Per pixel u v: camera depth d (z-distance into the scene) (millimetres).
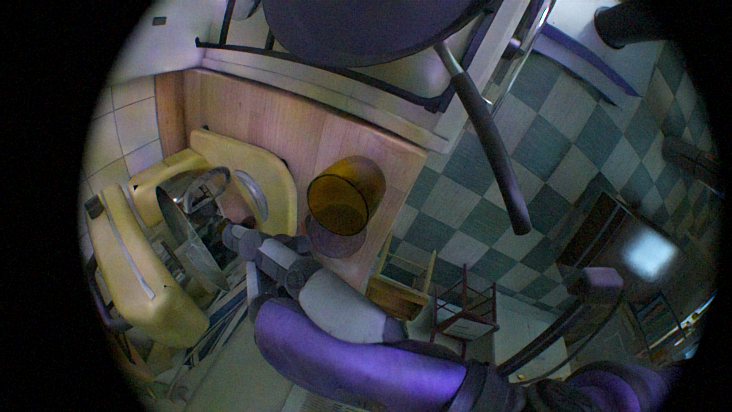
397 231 1499
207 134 263
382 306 1289
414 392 98
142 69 103
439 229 1405
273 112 247
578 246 1026
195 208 159
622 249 665
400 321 145
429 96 226
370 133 240
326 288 136
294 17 152
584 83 675
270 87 246
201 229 160
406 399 97
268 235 165
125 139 147
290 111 242
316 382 111
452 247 1465
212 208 179
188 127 301
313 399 827
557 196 1061
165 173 203
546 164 985
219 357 735
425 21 148
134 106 140
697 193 517
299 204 333
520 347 1208
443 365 113
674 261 550
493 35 159
